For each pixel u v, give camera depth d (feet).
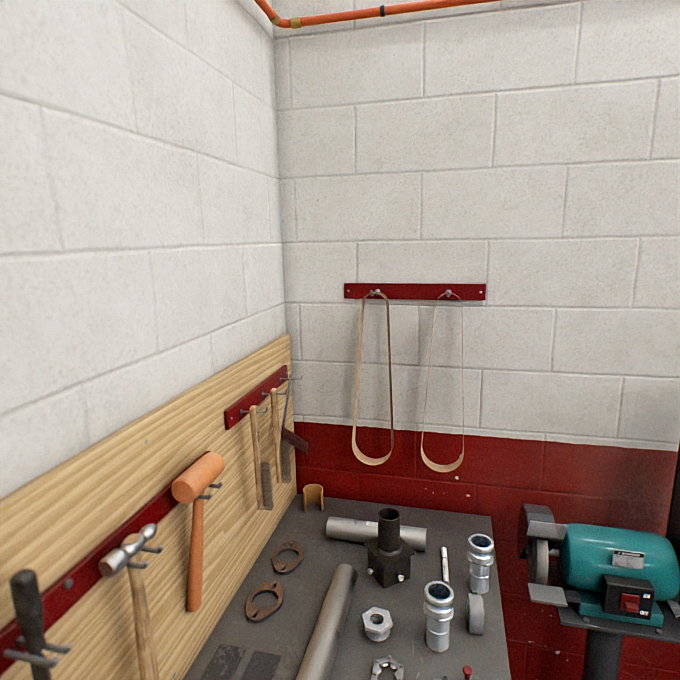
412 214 4.622
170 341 3.083
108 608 2.493
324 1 4.394
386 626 3.506
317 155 4.718
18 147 1.971
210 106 3.477
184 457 3.163
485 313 4.661
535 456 4.853
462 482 5.107
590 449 4.704
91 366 2.413
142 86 2.726
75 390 2.315
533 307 4.541
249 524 4.250
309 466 5.522
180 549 3.153
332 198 4.775
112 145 2.506
